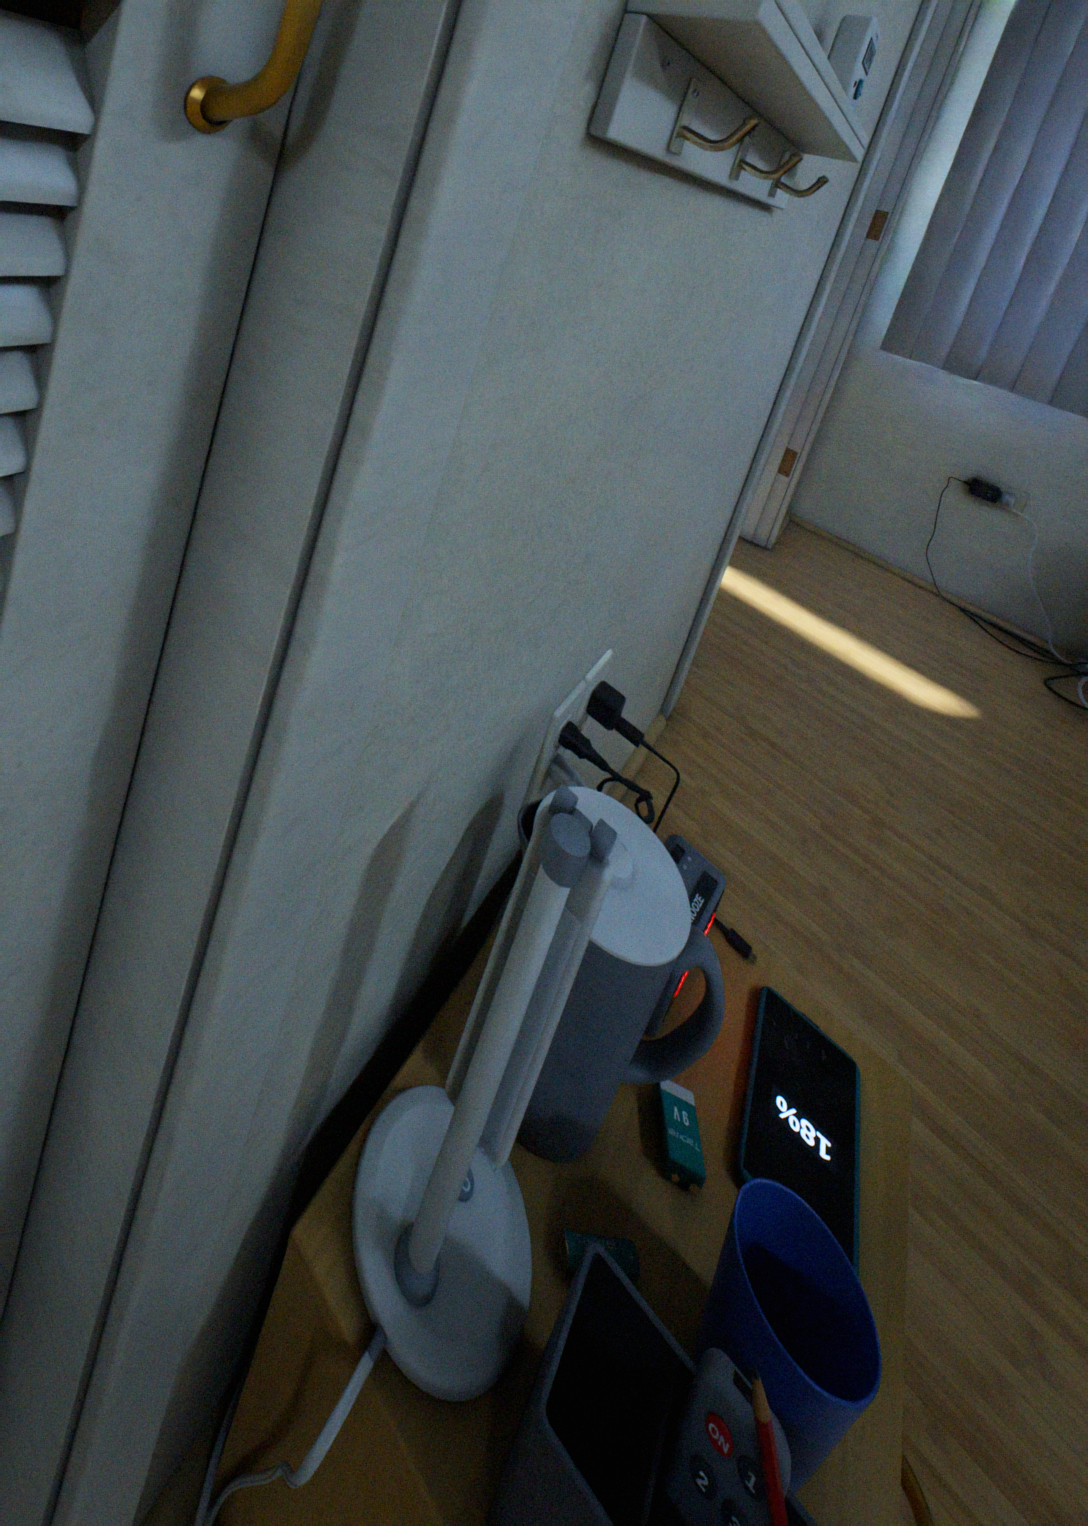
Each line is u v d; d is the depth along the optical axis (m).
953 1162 0.728
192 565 0.291
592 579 0.584
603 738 0.870
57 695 0.262
